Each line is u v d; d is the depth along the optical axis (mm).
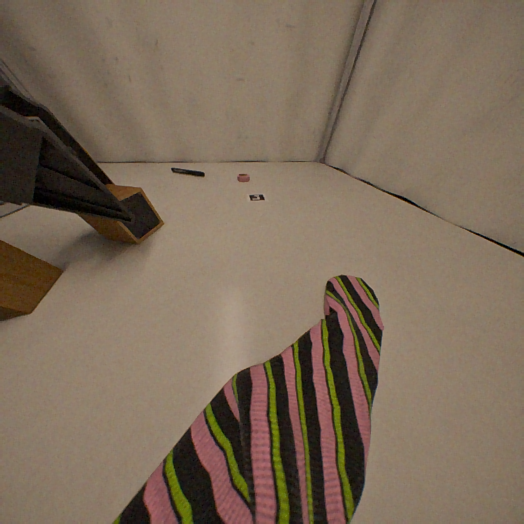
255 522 51
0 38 334
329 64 448
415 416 90
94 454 76
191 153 559
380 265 186
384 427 86
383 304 145
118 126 475
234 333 121
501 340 124
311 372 98
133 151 531
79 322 124
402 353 115
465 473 76
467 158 254
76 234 213
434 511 68
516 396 98
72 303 136
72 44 353
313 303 144
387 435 84
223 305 139
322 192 373
